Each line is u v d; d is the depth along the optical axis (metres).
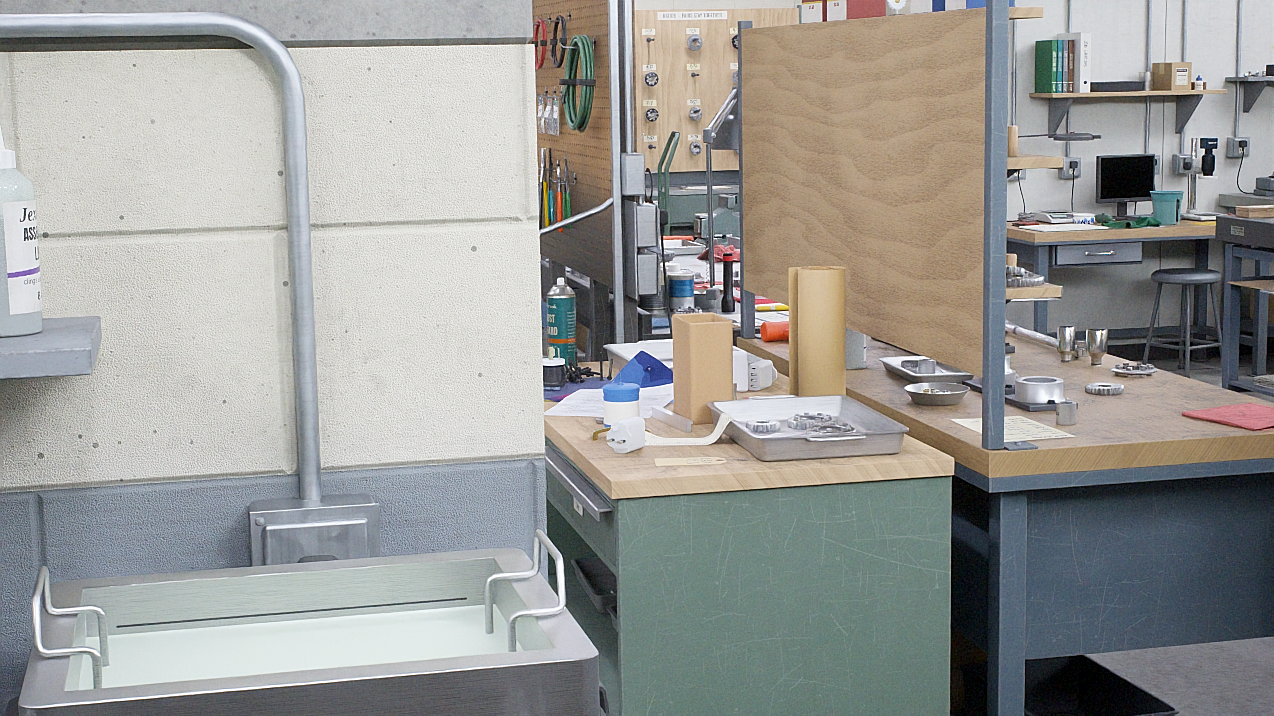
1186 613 3.457
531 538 1.642
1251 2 9.821
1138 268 9.887
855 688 3.231
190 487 1.568
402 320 1.589
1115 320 9.899
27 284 1.411
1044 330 9.070
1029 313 9.781
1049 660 3.919
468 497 1.624
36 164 1.505
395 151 1.568
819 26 3.955
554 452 3.597
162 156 1.526
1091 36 9.644
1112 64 9.692
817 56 3.978
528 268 1.608
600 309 5.026
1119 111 9.738
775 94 4.270
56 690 1.160
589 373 4.048
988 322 3.196
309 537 1.534
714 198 12.028
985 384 3.222
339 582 1.437
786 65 4.182
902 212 3.554
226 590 1.418
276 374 1.572
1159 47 9.738
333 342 1.579
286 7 1.532
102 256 1.526
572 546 4.353
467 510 1.625
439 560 1.454
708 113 12.261
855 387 3.886
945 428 3.429
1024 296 3.233
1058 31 9.599
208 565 1.581
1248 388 7.912
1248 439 3.320
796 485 3.143
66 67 1.500
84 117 1.508
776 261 4.327
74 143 1.509
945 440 3.393
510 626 1.291
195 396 1.559
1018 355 4.272
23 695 1.152
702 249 6.743
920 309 3.492
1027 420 3.486
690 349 3.523
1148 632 3.444
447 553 1.474
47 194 1.510
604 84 4.721
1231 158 9.921
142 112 1.518
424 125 1.571
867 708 3.241
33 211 1.415
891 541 3.207
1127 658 4.994
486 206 1.592
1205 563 3.451
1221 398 3.681
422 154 1.574
